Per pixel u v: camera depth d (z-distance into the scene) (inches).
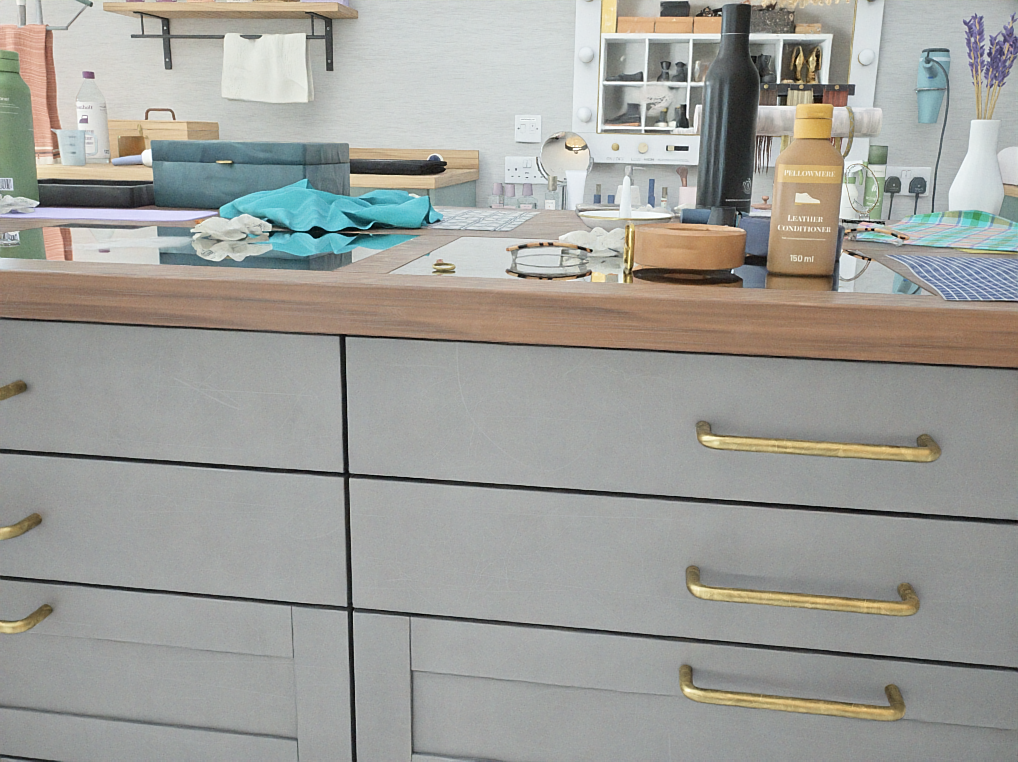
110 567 32.74
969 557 28.22
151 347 30.48
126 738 34.44
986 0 109.49
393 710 32.47
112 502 32.10
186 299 29.26
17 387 31.08
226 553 31.93
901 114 113.78
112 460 31.81
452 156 121.46
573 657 30.98
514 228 45.92
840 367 27.42
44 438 31.88
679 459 28.80
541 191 122.29
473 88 120.39
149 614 32.99
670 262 31.22
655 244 31.39
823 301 26.78
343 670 32.38
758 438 26.85
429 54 120.16
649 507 29.32
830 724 30.42
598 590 30.25
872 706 28.38
